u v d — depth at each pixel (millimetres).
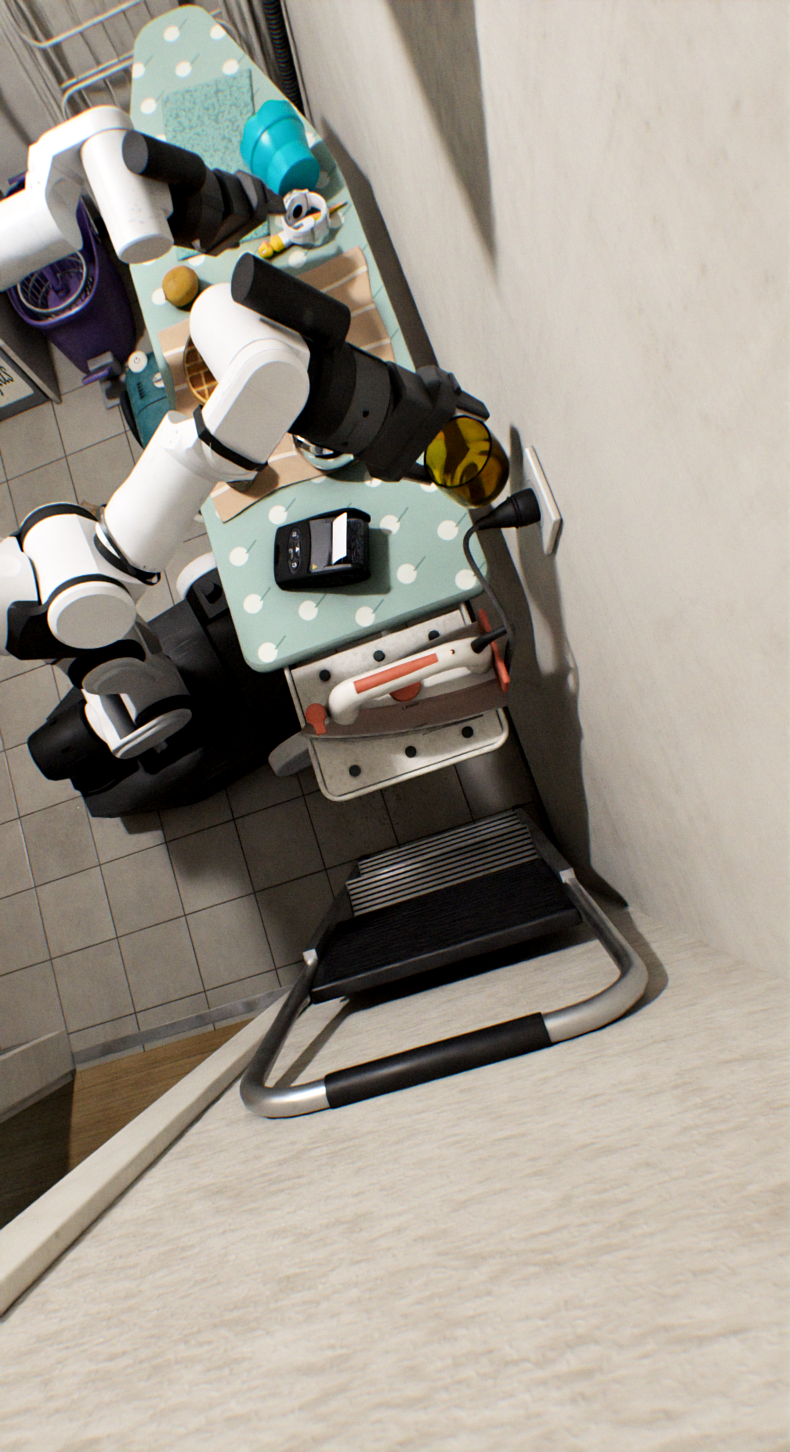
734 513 348
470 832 1517
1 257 755
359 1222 348
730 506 349
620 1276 249
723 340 308
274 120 940
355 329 983
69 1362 308
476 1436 202
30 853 1916
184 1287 340
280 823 1813
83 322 1872
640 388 404
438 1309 263
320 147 1032
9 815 1941
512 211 513
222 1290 326
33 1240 421
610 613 610
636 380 406
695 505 386
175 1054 1777
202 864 1832
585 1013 514
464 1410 213
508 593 1115
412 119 708
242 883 1808
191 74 1088
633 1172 313
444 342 937
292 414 558
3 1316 371
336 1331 270
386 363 618
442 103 592
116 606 625
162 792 1695
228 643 1696
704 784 521
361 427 612
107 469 2038
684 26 264
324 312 547
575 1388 208
